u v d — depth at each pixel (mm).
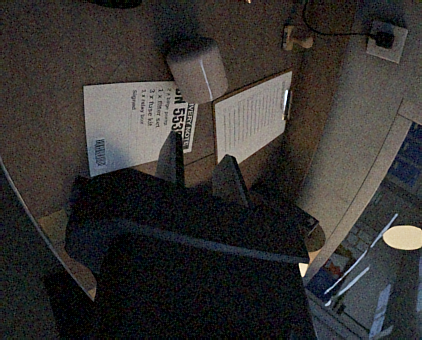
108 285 56
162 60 325
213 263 72
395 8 356
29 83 218
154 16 278
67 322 1168
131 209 68
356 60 490
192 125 435
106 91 291
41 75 223
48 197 304
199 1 307
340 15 447
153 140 391
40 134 256
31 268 1278
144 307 51
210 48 280
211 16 336
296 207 677
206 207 86
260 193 726
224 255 77
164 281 59
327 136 644
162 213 73
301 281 86
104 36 251
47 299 1501
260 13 399
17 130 232
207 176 556
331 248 778
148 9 267
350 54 496
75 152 304
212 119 467
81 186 77
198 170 520
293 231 103
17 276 1215
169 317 52
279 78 548
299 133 690
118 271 57
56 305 1241
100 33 245
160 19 286
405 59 389
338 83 556
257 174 740
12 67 195
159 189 80
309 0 476
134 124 349
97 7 225
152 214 71
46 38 206
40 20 190
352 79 519
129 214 66
